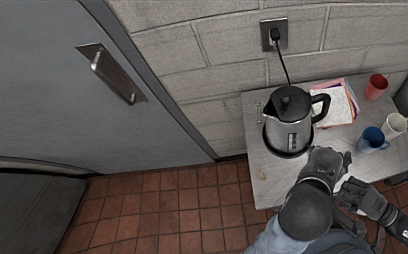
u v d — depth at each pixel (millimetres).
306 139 656
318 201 245
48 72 548
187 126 1002
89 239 1153
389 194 1384
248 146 717
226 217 1292
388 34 754
